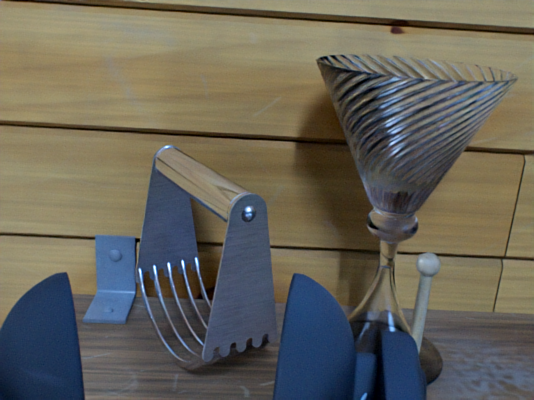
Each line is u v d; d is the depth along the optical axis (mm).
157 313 455
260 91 433
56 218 461
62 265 474
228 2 412
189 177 371
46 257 472
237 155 448
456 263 483
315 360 96
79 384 89
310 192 459
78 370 90
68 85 428
